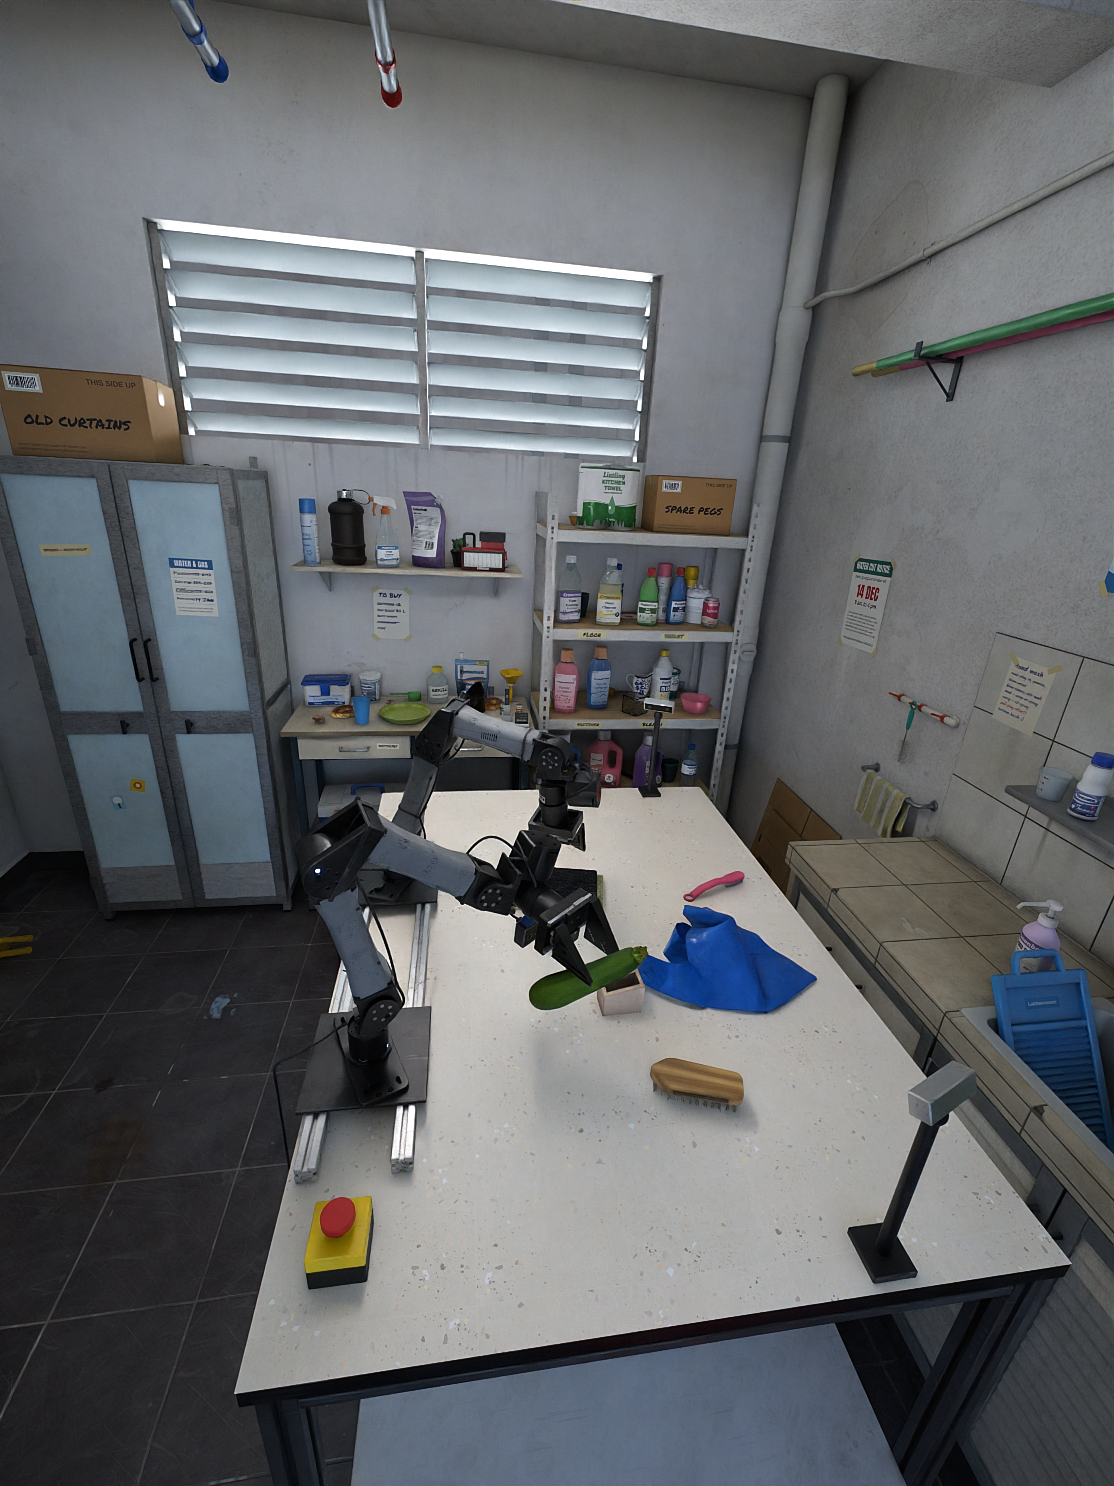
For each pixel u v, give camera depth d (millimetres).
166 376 2271
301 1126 940
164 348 2256
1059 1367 995
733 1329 784
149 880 2522
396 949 1302
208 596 2168
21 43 1910
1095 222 1373
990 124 1640
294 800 2787
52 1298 1417
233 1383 1301
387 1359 697
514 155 2182
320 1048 1026
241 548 2129
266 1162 1719
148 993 2247
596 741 2788
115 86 1974
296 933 2578
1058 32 1302
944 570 1808
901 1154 947
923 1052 1274
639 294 2445
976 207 1686
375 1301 745
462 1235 815
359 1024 961
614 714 2646
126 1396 1274
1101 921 1365
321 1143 891
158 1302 1420
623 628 2475
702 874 1616
